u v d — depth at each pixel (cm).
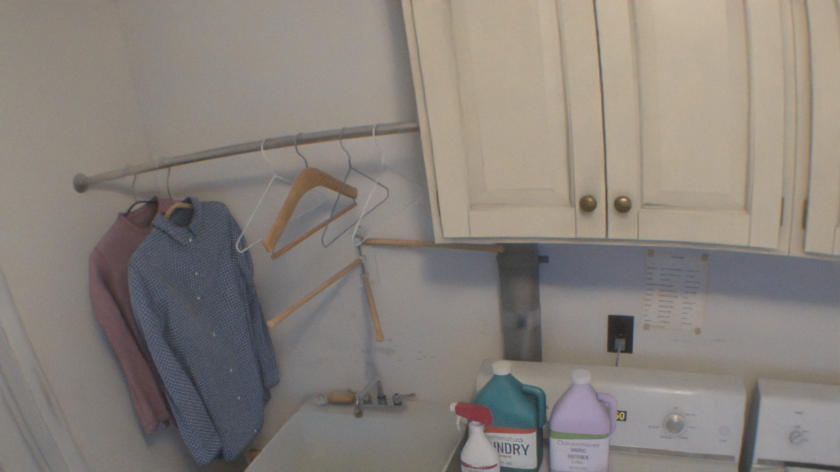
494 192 114.5
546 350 174.9
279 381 203.4
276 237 124.7
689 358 160.3
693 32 83.8
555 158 106.6
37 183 141.4
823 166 87.9
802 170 91.6
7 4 112.5
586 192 108.0
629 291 155.9
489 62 99.6
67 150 148.3
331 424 203.2
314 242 179.8
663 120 95.2
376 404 197.0
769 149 90.5
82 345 166.0
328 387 211.1
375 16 134.3
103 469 178.4
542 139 105.1
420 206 162.3
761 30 78.5
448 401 197.4
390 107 148.2
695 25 82.9
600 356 169.9
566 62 95.0
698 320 153.2
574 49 93.0
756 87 85.0
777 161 91.1
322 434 207.0
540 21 92.1
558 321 168.3
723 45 83.1
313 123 157.4
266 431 234.7
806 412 134.3
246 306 183.5
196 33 149.8
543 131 104.1
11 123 128.3
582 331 167.5
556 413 140.9
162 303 149.8
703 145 95.1
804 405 134.3
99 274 145.2
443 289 174.9
